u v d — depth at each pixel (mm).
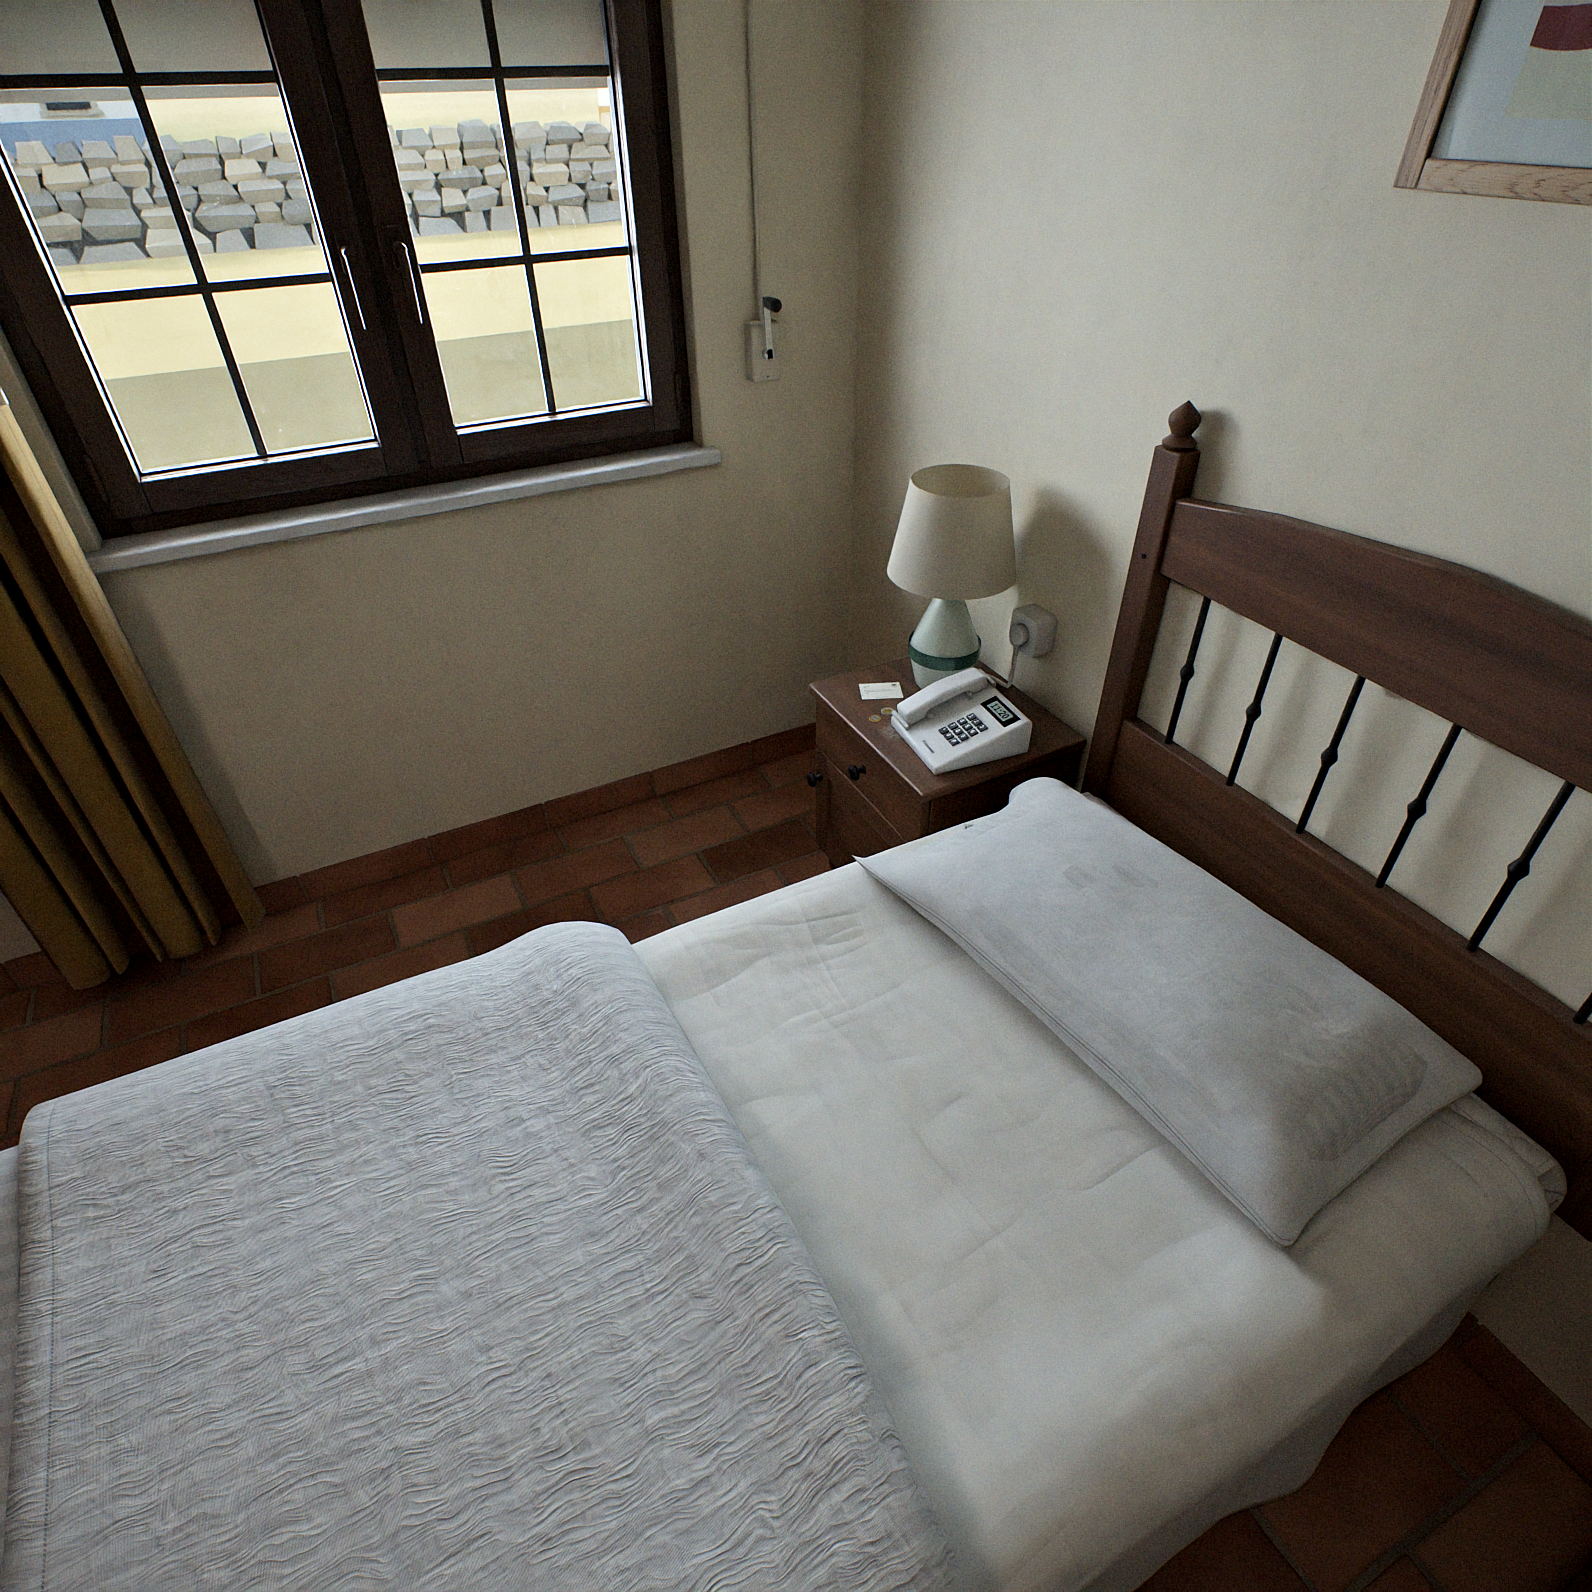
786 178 1942
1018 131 1583
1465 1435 1402
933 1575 763
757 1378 898
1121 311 1500
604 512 2147
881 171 1940
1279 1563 1286
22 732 1698
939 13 1667
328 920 2287
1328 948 1445
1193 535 1449
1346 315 1191
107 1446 885
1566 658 1044
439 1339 956
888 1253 1080
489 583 2114
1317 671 1373
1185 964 1228
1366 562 1216
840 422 2296
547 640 2253
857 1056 1295
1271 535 1328
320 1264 1018
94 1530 834
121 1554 820
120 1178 1090
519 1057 1223
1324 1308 1008
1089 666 1807
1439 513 1160
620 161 1847
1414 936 1309
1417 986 1327
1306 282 1224
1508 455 1075
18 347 1582
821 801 2163
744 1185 1020
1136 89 1364
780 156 1914
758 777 2722
